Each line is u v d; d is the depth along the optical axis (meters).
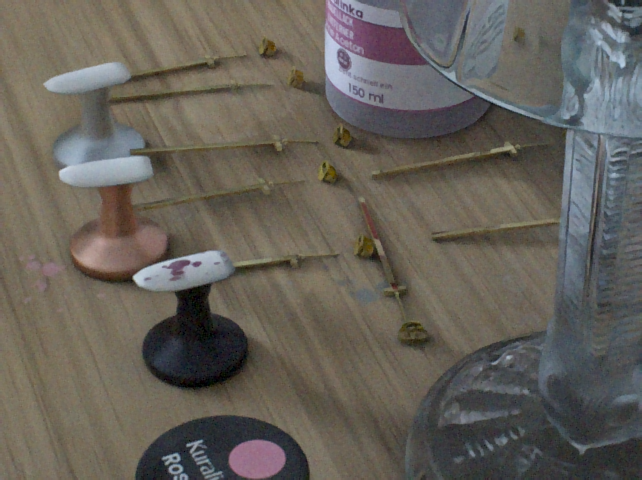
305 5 0.701
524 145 0.617
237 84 0.649
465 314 0.544
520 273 0.561
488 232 0.576
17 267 0.558
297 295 0.550
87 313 0.540
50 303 0.544
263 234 0.576
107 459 0.488
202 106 0.639
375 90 0.614
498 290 0.554
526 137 0.626
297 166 0.608
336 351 0.528
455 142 0.623
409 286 0.555
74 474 0.483
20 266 0.559
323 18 0.693
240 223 0.580
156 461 0.451
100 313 0.541
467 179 0.604
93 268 0.553
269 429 0.461
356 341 0.532
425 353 0.528
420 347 0.530
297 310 0.544
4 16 0.689
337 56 0.619
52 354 0.524
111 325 0.536
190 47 0.673
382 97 0.614
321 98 0.645
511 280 0.558
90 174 0.546
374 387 0.515
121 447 0.492
